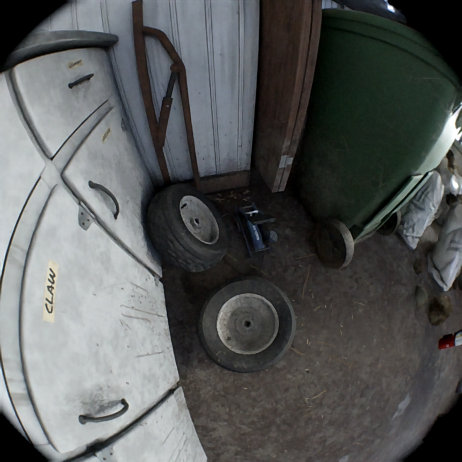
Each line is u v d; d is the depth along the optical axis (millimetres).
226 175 968
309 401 482
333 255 727
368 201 505
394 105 222
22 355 58
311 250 858
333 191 686
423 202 652
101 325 233
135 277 438
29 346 73
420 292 618
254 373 581
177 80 471
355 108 364
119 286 341
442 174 522
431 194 586
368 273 771
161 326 520
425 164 252
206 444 384
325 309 701
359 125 396
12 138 66
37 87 70
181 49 359
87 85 209
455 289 536
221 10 226
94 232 285
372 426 282
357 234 673
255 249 825
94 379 153
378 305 672
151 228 565
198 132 707
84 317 197
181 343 651
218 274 810
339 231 633
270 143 675
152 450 140
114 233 376
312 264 819
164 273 815
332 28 187
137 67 370
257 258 846
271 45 342
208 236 758
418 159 239
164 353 460
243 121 702
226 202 1027
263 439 394
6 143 58
